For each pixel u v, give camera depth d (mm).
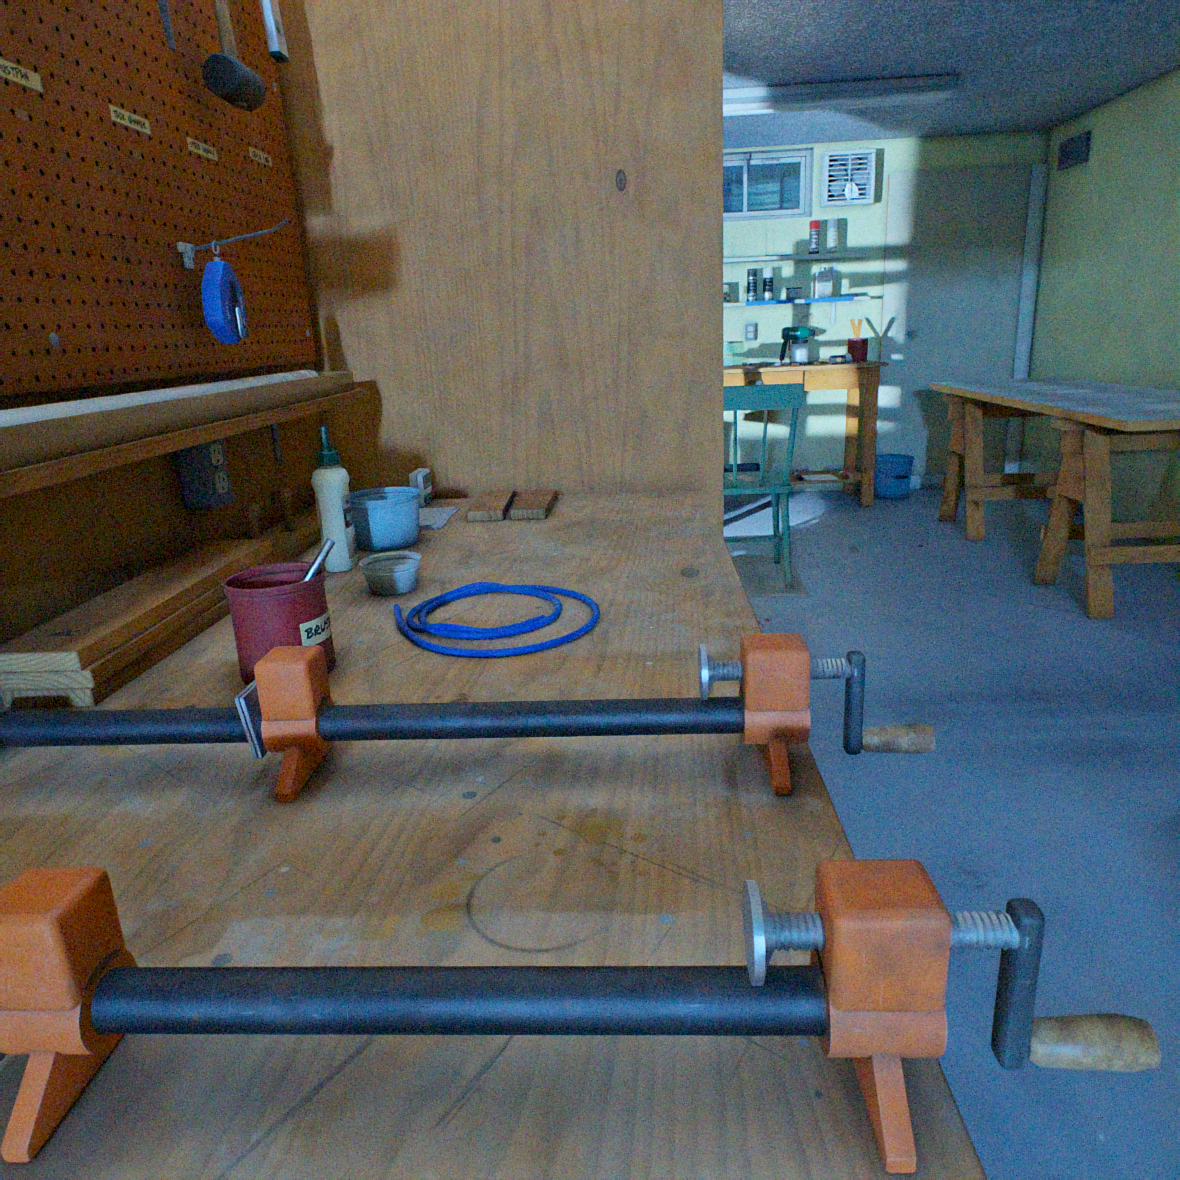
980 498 4287
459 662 841
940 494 5435
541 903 482
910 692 2624
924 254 5241
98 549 979
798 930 338
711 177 1521
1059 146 4873
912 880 337
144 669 854
